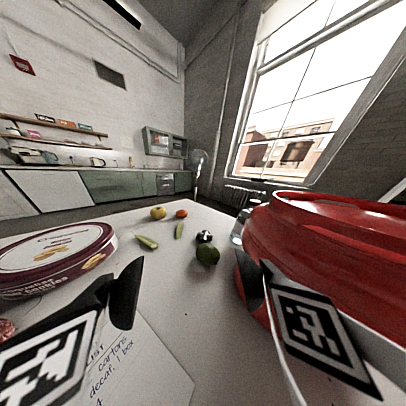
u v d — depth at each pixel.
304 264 0.084
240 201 1.896
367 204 0.155
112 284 0.056
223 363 0.131
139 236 0.337
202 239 0.324
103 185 1.735
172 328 0.157
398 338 0.058
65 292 0.191
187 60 2.085
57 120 1.497
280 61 1.295
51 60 1.290
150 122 2.217
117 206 1.866
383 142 0.886
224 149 2.024
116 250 0.289
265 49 1.369
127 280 0.052
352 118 1.018
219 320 0.168
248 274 0.056
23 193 1.285
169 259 0.272
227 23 1.447
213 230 0.411
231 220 0.500
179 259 0.274
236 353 0.139
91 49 1.428
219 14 1.486
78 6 1.233
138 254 0.280
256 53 1.390
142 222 0.434
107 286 0.055
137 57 1.718
